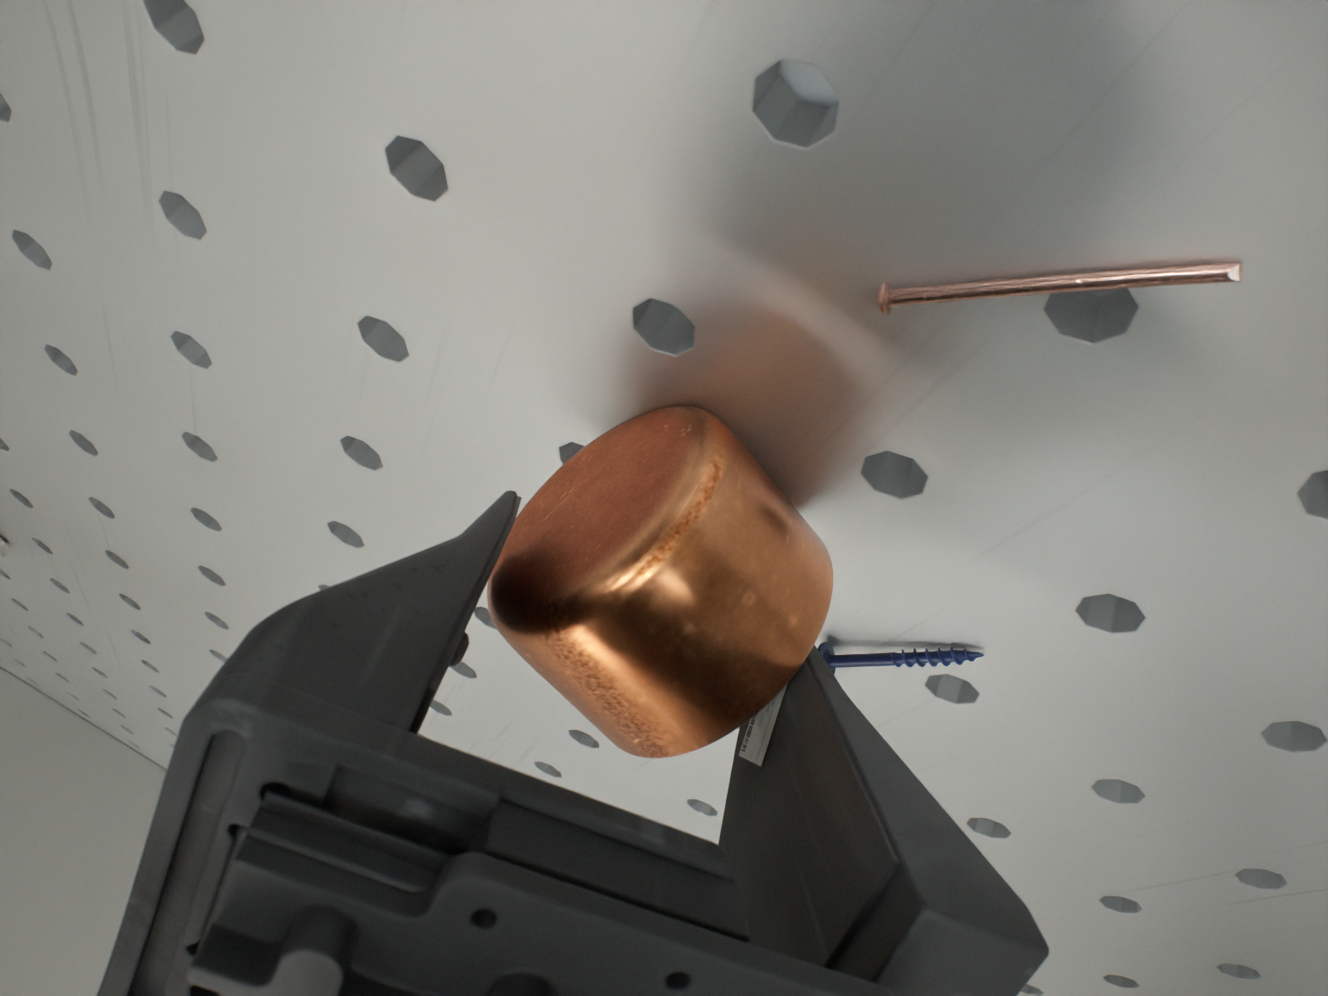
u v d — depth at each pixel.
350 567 0.307
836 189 0.136
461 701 0.363
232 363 0.239
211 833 0.097
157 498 0.329
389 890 0.088
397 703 0.101
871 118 0.126
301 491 0.279
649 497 0.156
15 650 0.684
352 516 0.278
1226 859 0.235
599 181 0.152
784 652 0.162
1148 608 0.177
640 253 0.160
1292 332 0.125
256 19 0.152
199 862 0.098
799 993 0.093
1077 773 0.230
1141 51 0.106
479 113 0.150
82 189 0.207
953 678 0.232
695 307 0.164
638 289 0.166
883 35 0.117
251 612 0.380
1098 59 0.109
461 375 0.205
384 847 0.093
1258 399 0.135
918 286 0.143
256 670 0.095
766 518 0.162
